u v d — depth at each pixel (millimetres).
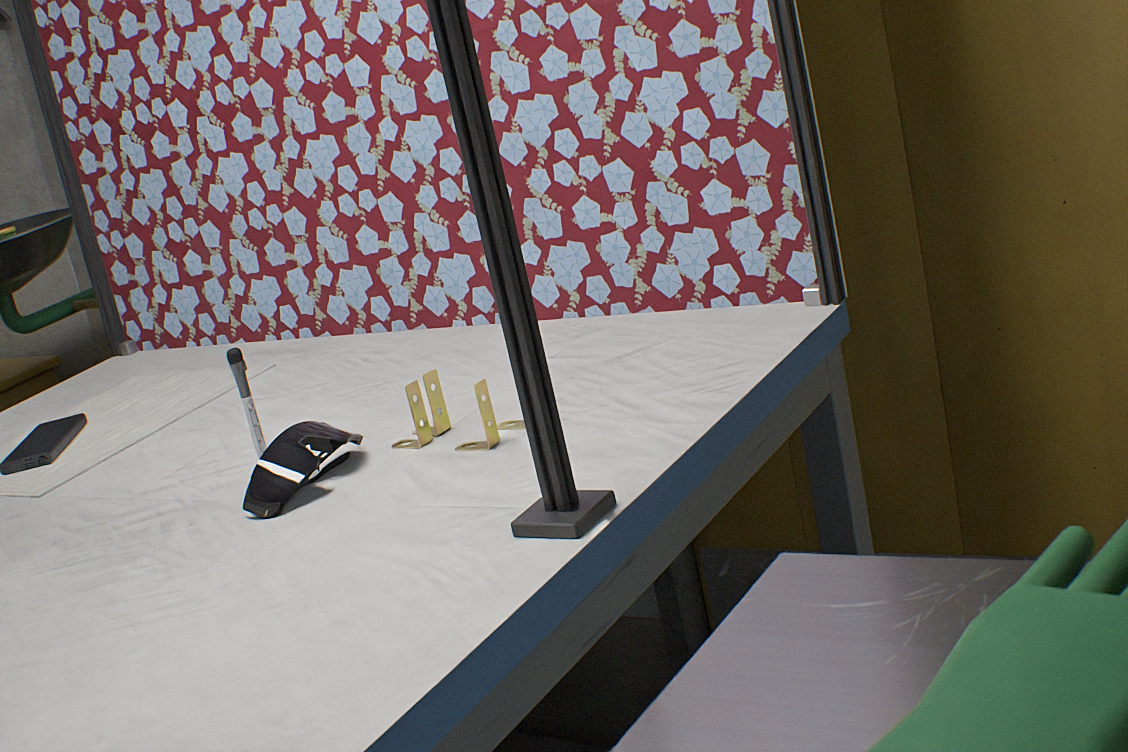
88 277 2602
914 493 1905
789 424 1334
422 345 1674
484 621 926
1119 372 1692
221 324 1941
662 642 2152
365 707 849
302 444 1251
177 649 995
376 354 1686
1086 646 501
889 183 1772
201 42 1781
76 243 2588
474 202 987
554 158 1566
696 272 1522
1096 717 460
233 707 888
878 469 1923
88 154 1969
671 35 1440
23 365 2652
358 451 1340
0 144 2615
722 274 1507
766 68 1398
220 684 924
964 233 1741
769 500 2036
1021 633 521
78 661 1013
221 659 962
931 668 560
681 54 1441
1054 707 472
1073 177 1641
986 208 1714
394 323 1773
